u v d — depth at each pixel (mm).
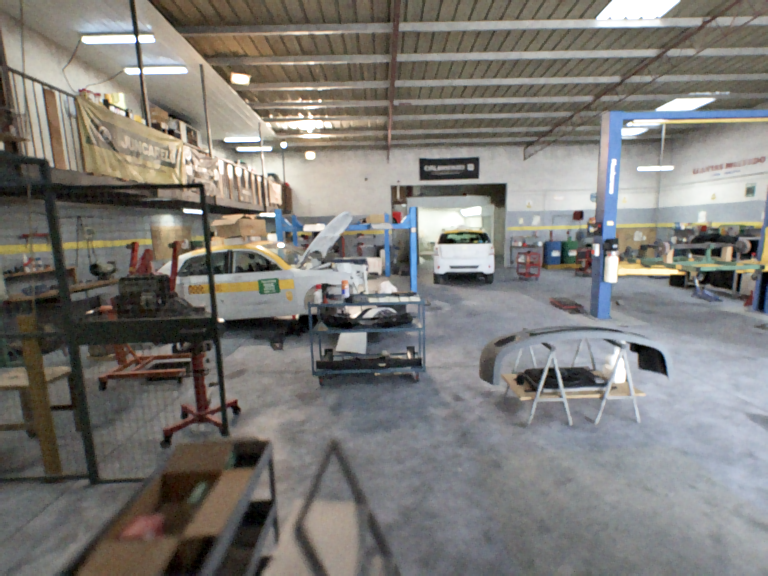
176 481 1429
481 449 2947
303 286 6025
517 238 14952
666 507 2304
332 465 2795
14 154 2129
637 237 12020
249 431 3297
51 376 3105
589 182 14674
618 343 3192
